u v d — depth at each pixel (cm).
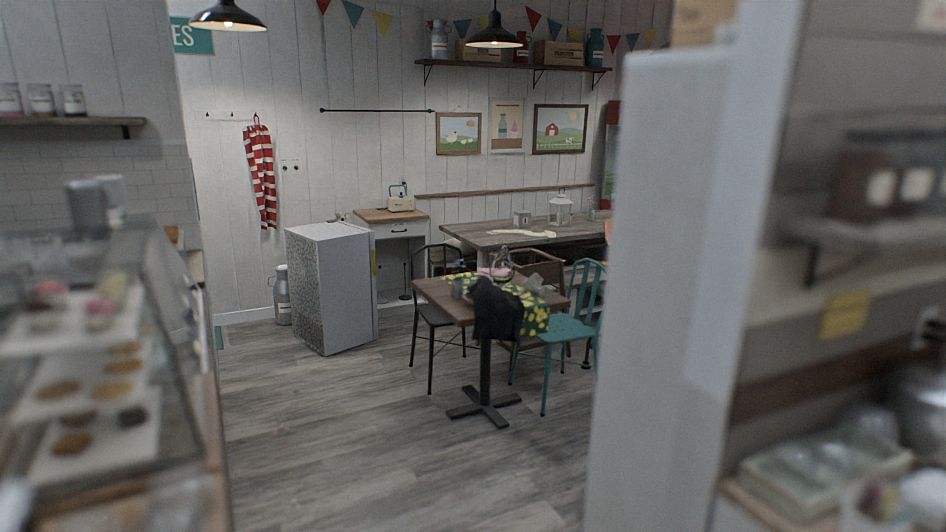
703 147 124.5
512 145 509.4
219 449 136.4
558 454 283.1
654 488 153.0
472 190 504.8
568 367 375.8
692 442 134.6
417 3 436.9
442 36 433.4
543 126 518.7
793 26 100.8
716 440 127.9
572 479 264.7
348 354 390.2
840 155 104.3
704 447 131.4
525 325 277.8
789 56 102.2
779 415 133.0
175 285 254.6
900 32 112.0
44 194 274.7
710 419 128.7
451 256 471.1
